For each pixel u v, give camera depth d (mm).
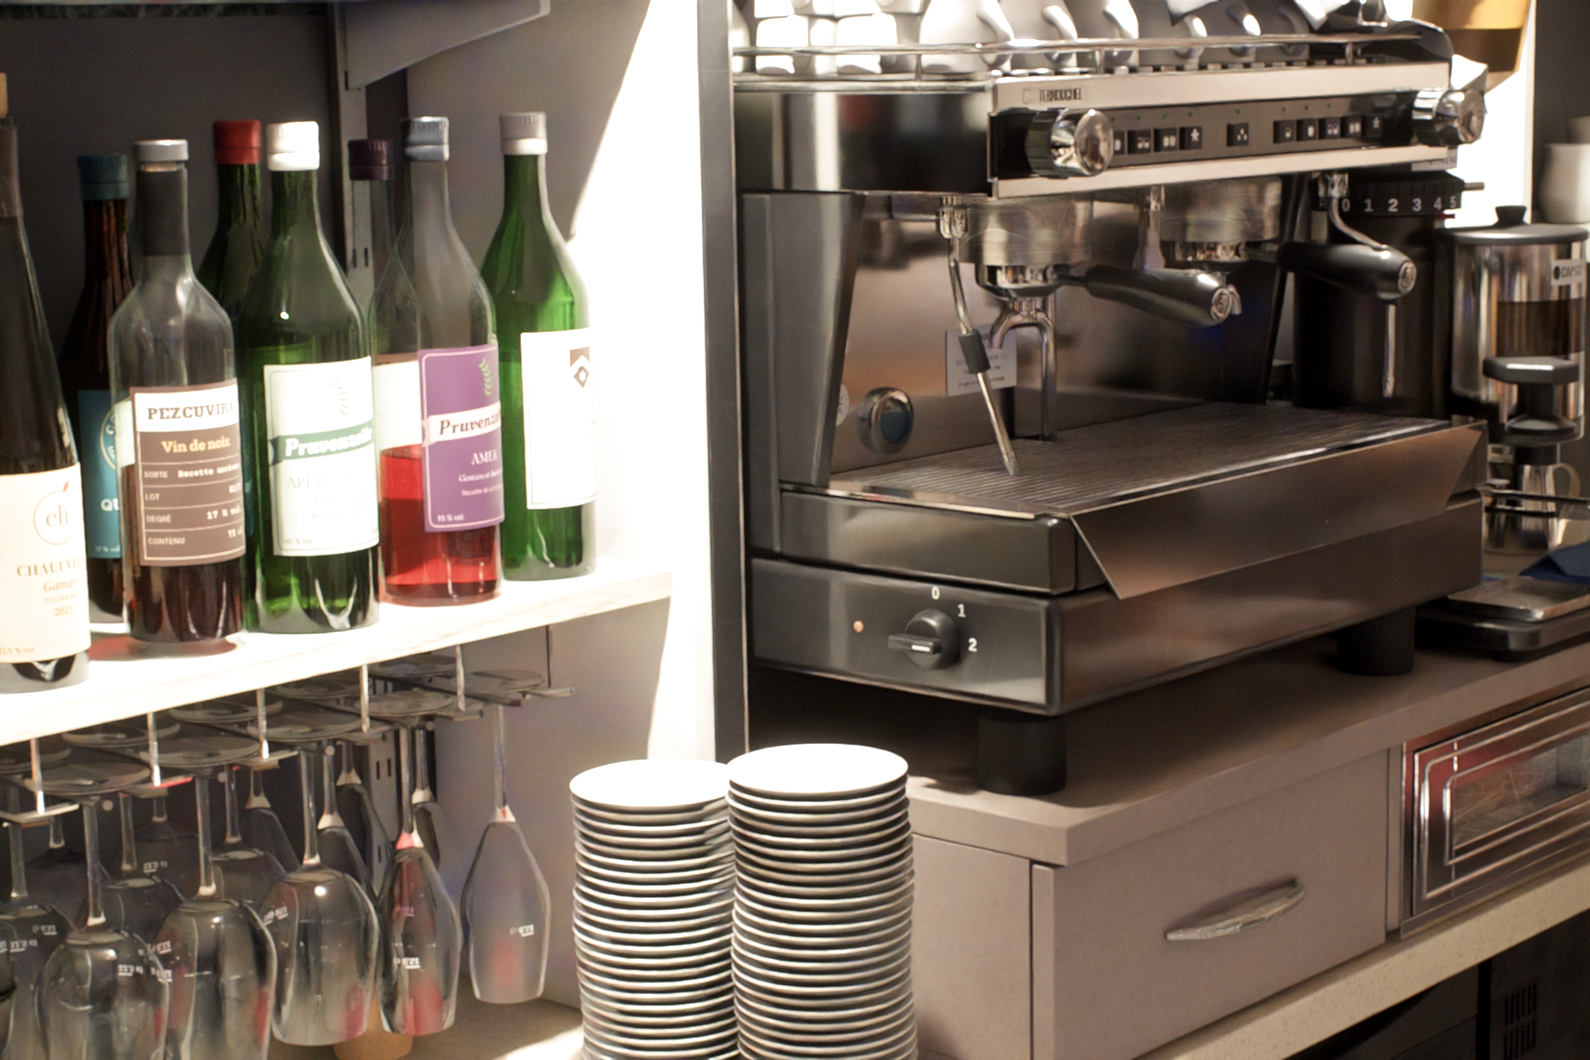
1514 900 2403
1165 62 2115
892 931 1902
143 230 1752
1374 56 2377
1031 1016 1974
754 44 2218
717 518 2044
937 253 2182
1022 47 1925
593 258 2054
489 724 2200
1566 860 2492
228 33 2038
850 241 2006
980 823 1978
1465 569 2330
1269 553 2106
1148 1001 2042
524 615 1944
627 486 2063
